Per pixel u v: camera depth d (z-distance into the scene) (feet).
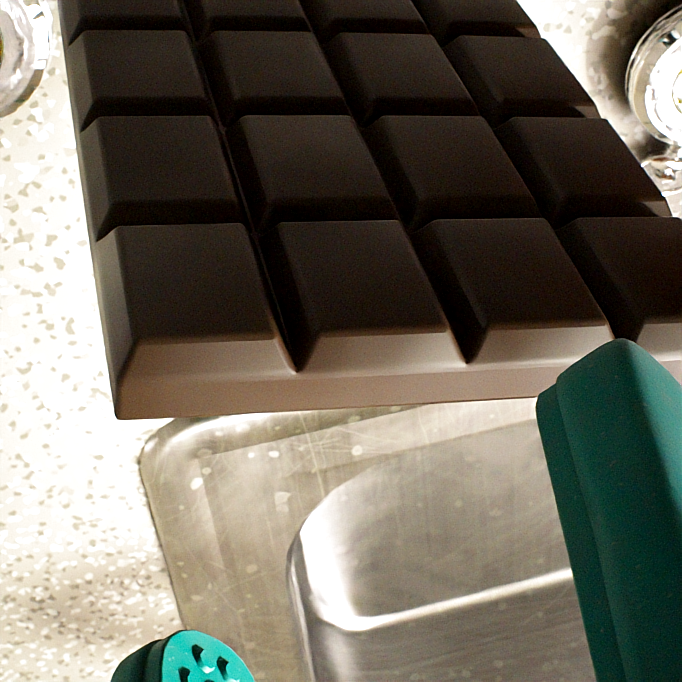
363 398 0.557
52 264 1.174
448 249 0.600
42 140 1.094
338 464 1.406
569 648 2.472
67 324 1.220
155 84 0.683
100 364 1.259
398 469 2.275
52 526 1.381
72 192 1.132
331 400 0.554
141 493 1.379
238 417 1.326
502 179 0.653
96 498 1.369
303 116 0.676
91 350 1.246
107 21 0.739
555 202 0.653
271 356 0.536
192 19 0.774
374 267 0.580
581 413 0.417
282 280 0.577
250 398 0.543
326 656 2.427
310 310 0.551
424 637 2.516
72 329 1.225
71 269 1.183
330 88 0.703
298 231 0.594
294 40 0.743
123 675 0.522
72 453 1.322
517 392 0.576
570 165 0.673
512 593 2.562
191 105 0.677
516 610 2.541
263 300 0.551
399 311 0.557
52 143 1.098
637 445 0.398
